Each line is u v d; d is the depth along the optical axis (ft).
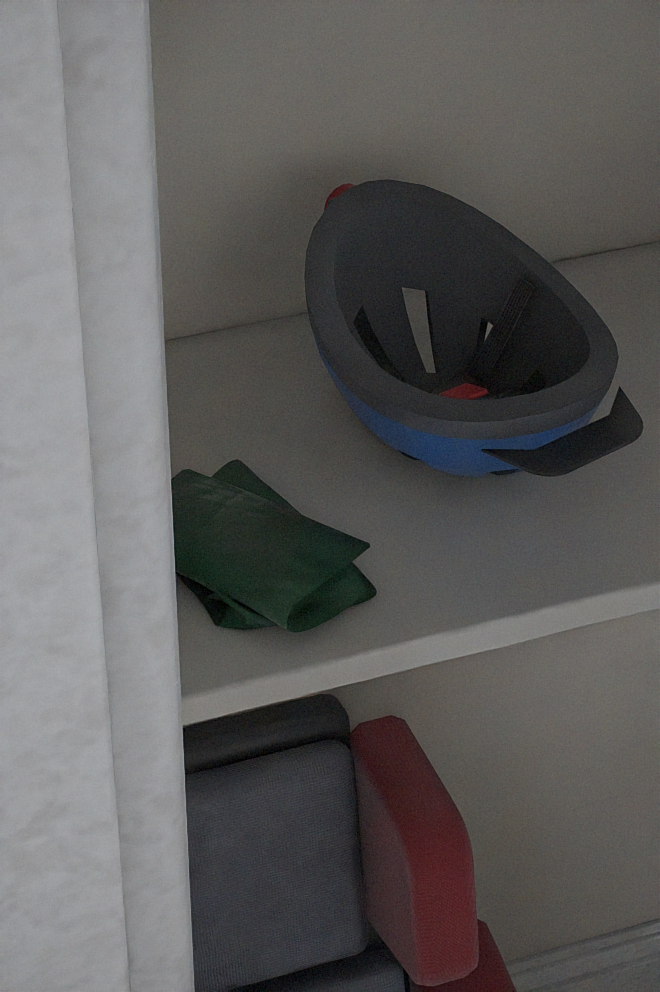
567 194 5.116
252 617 4.257
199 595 4.313
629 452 4.689
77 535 0.789
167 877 0.942
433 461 4.461
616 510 4.550
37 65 0.675
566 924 6.765
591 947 6.837
